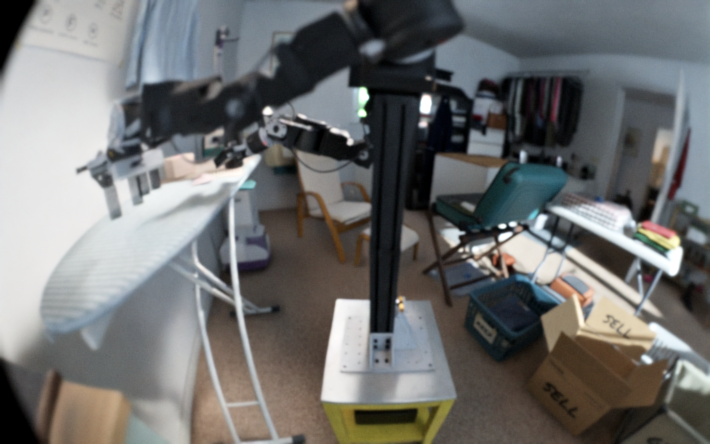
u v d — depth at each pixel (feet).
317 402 2.577
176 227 0.955
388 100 1.178
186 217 1.078
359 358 1.805
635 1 2.781
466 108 9.423
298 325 3.840
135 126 0.617
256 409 2.237
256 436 1.885
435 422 1.756
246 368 2.785
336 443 2.080
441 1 0.585
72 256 0.460
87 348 0.628
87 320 0.311
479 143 10.242
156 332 1.790
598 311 2.966
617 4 3.328
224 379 2.484
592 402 1.913
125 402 0.282
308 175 6.377
